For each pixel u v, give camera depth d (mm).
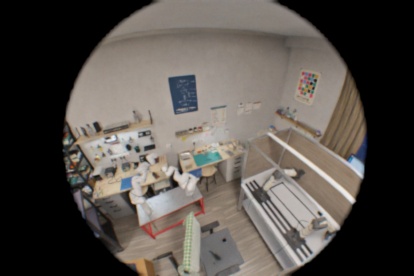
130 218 2213
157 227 2112
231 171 2704
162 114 2092
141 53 1546
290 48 2297
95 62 1362
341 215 1220
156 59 1655
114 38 1301
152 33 1460
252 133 3148
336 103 1844
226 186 2787
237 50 1988
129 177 2050
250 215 2049
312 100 2224
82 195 1439
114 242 1553
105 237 1404
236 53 2009
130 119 1933
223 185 2809
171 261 1653
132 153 2216
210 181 2900
